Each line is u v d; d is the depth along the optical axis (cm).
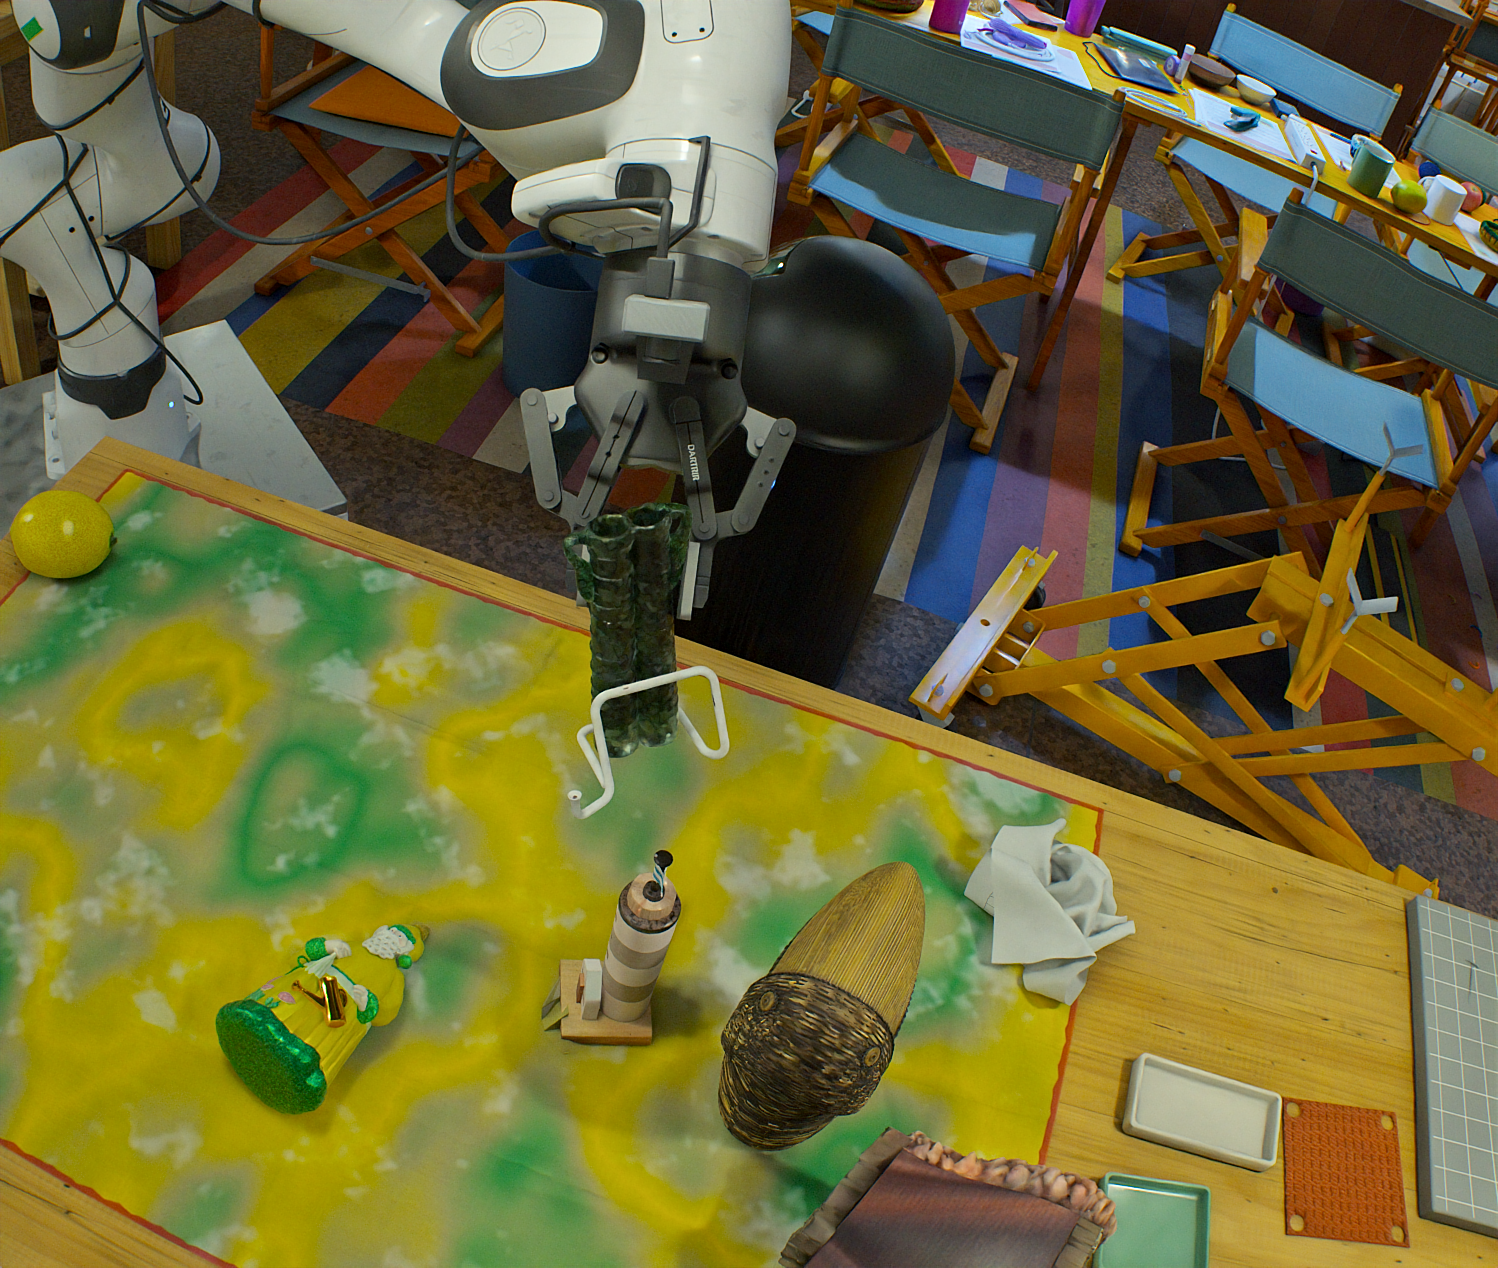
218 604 95.0
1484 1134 76.8
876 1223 60.5
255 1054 65.3
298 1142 67.0
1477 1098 79.0
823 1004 60.4
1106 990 84.5
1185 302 332.3
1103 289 325.4
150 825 80.0
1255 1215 72.6
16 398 127.3
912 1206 60.9
